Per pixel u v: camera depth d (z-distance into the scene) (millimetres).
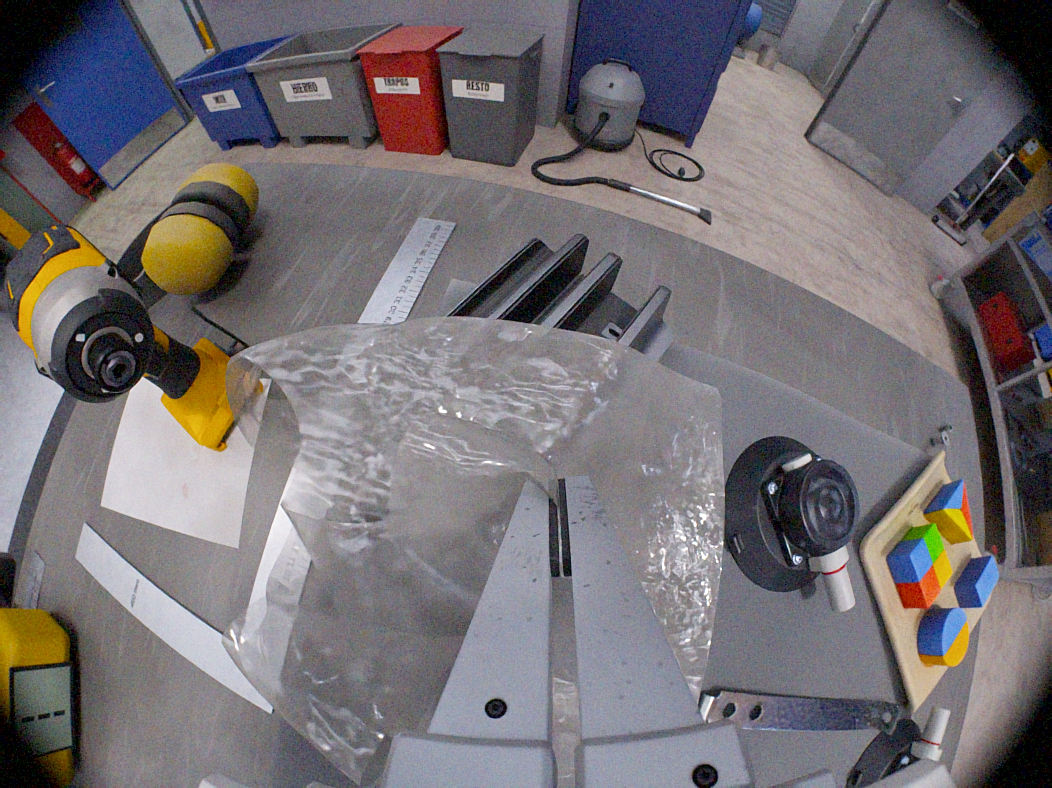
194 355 204
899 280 1602
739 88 2380
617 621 60
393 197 312
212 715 155
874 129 1665
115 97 1311
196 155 1803
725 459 232
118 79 1243
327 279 276
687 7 1082
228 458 221
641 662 51
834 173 1974
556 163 1664
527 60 1177
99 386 98
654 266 292
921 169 1731
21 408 699
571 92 1731
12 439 664
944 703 154
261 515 210
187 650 168
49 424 784
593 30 1349
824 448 237
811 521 173
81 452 211
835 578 171
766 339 273
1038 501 859
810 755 154
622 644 55
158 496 206
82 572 175
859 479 229
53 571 168
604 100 1418
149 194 1668
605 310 262
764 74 2709
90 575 175
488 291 253
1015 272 1085
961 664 166
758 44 3004
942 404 264
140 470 212
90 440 216
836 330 283
